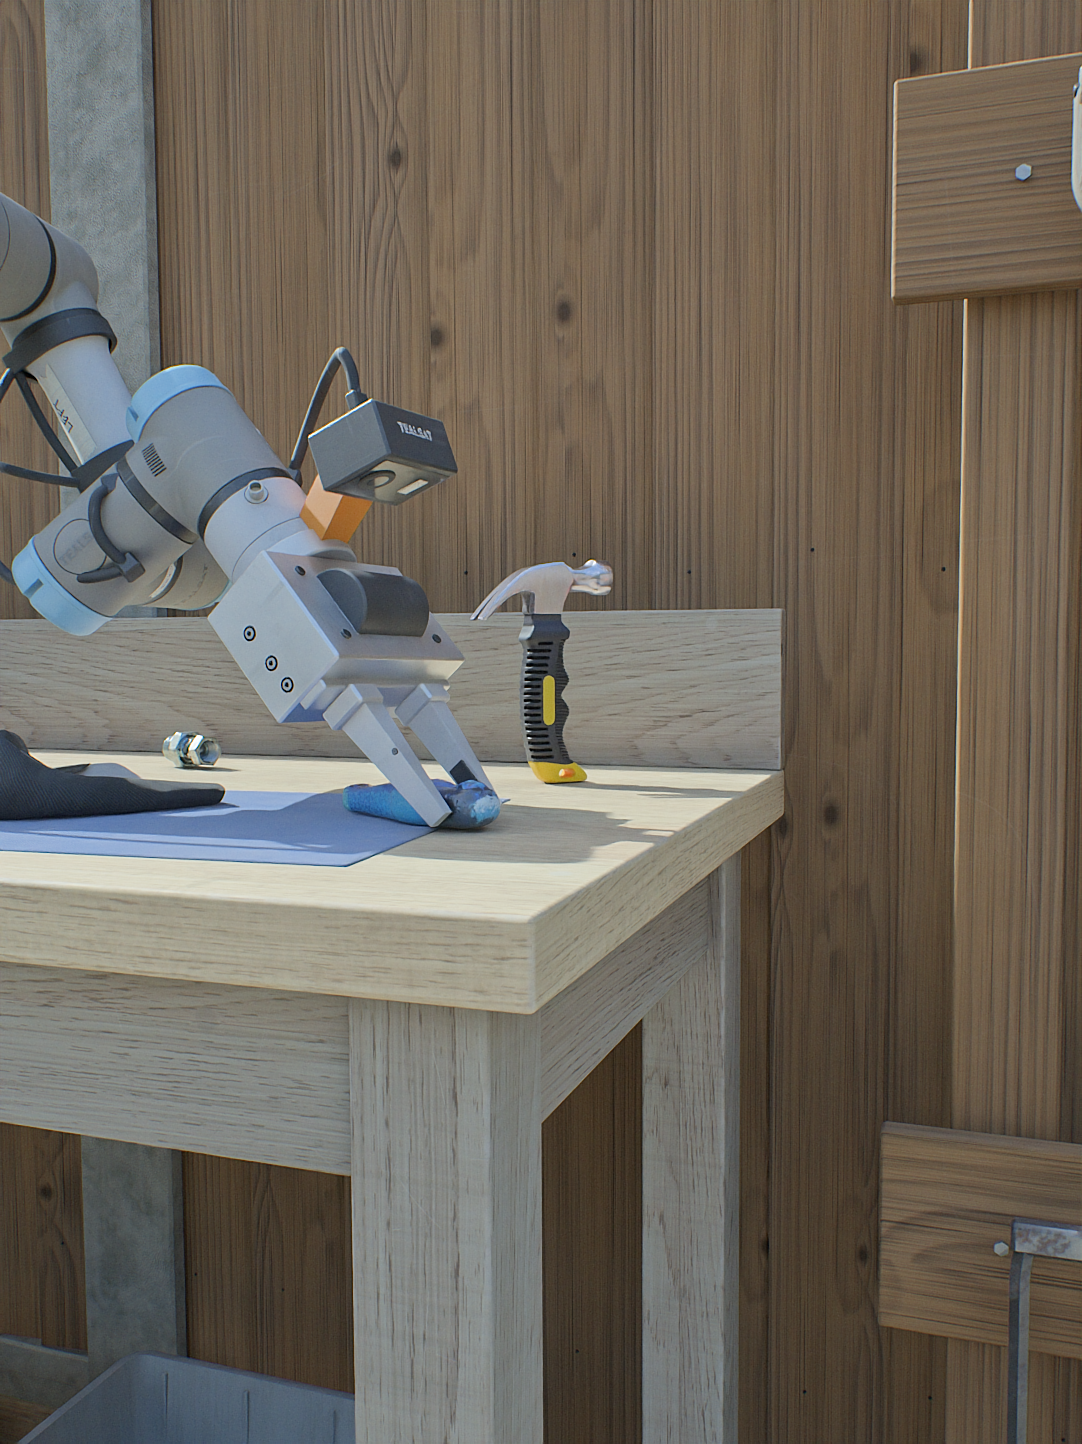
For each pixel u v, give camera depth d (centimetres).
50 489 128.6
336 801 77.8
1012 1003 86.5
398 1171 51.3
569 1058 62.8
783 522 103.2
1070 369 82.6
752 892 107.0
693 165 104.0
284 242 117.6
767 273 103.2
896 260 83.8
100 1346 130.0
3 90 126.6
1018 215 81.1
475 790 65.1
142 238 119.3
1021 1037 86.5
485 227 110.8
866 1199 105.5
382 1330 52.0
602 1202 113.3
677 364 105.5
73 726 116.9
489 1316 50.4
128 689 114.5
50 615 73.7
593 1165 113.2
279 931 48.9
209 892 50.2
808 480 102.5
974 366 84.6
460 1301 50.7
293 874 53.9
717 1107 92.7
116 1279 128.7
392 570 74.7
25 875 54.1
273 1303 125.6
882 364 100.6
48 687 117.5
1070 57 79.4
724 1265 93.8
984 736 86.0
